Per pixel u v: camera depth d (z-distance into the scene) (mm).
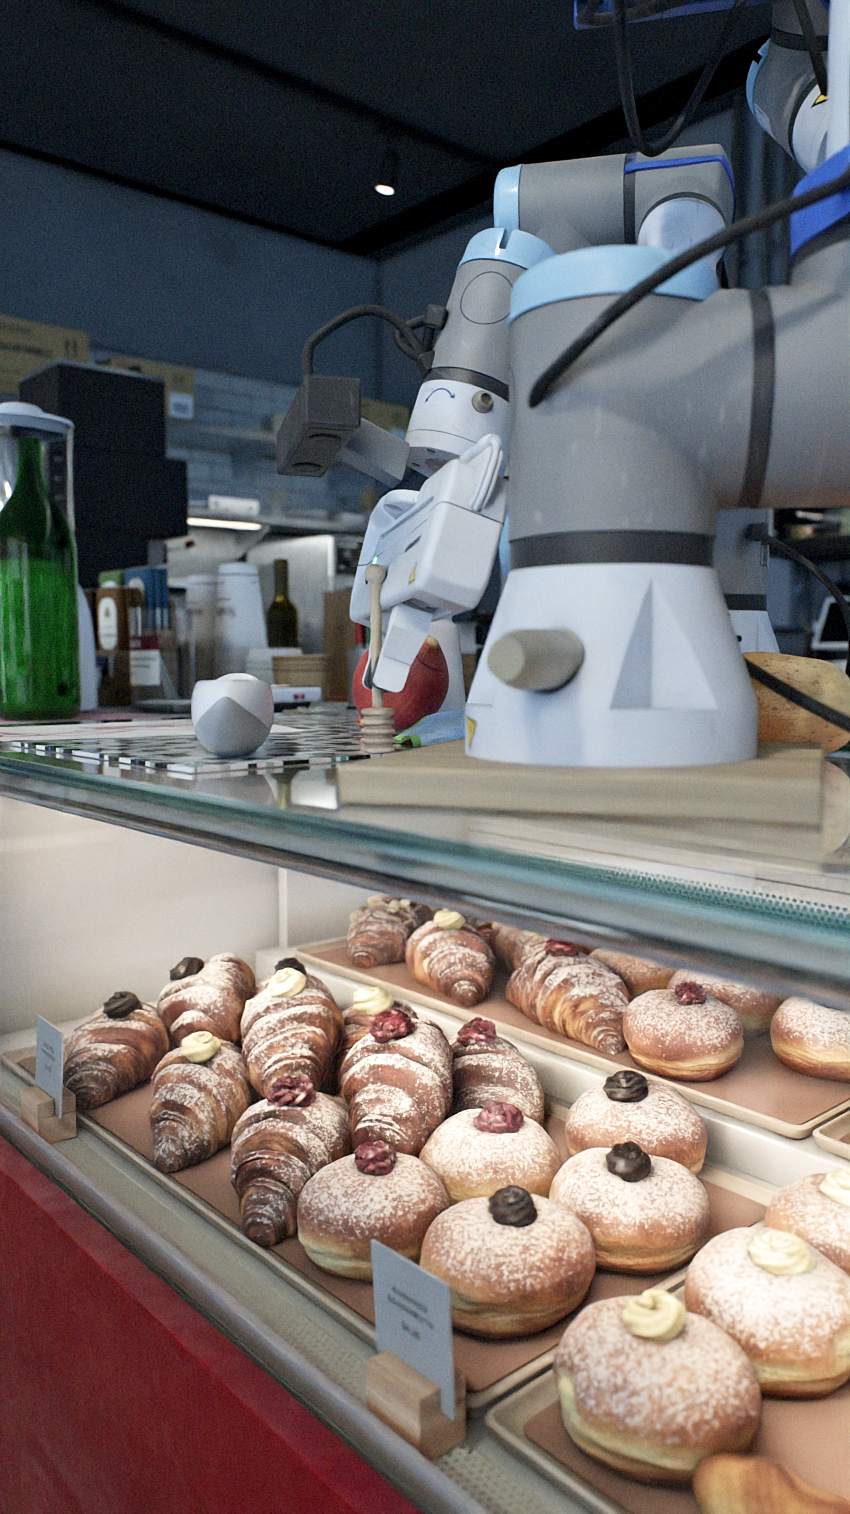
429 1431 468
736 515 861
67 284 4172
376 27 3220
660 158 803
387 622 659
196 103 3658
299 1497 458
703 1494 424
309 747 685
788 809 378
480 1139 664
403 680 627
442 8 3127
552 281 440
